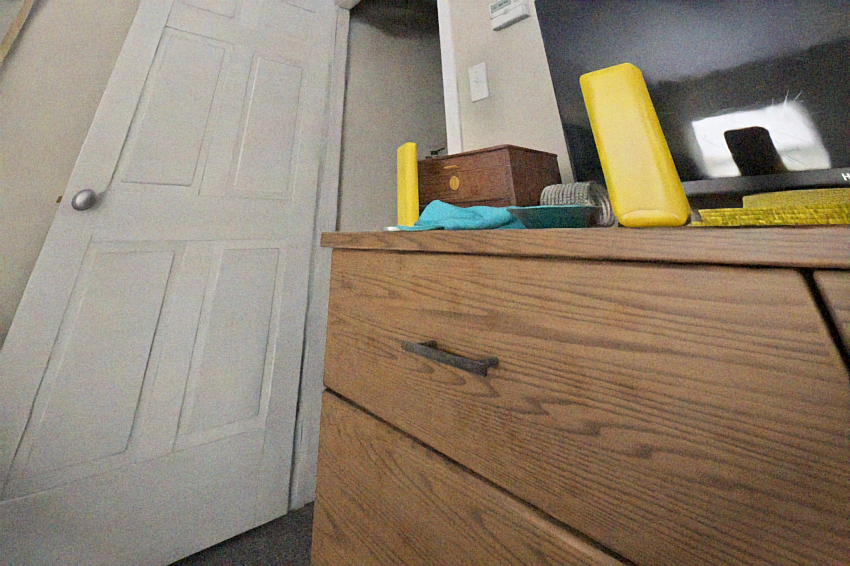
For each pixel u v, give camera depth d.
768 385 0.262
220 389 1.291
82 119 1.487
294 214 1.667
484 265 0.462
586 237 0.366
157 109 1.505
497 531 0.365
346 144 2.124
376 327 0.574
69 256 1.194
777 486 0.247
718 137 0.562
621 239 0.343
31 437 1.023
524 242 0.414
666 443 0.293
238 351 1.362
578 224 0.450
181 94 1.580
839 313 0.248
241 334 1.386
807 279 0.268
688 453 0.282
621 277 0.348
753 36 0.565
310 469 1.380
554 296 0.388
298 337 1.491
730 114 0.559
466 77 1.225
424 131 2.502
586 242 0.365
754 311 0.277
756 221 0.277
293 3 2.113
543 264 0.407
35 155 1.368
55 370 1.093
